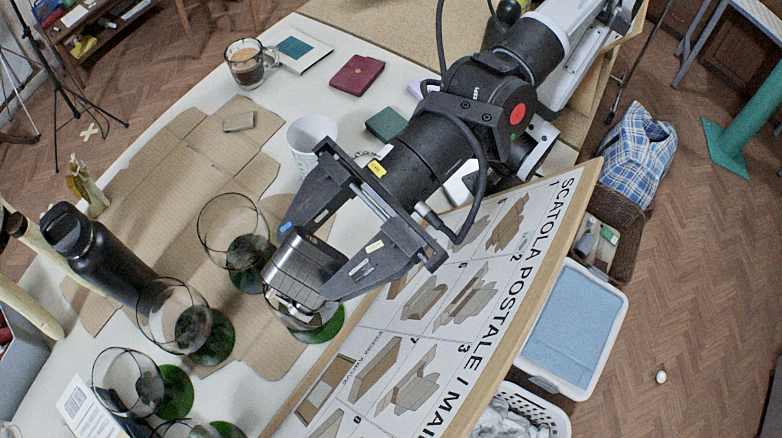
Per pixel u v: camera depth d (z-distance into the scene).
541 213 0.394
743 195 1.715
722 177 1.761
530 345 1.062
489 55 0.344
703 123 1.945
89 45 1.746
